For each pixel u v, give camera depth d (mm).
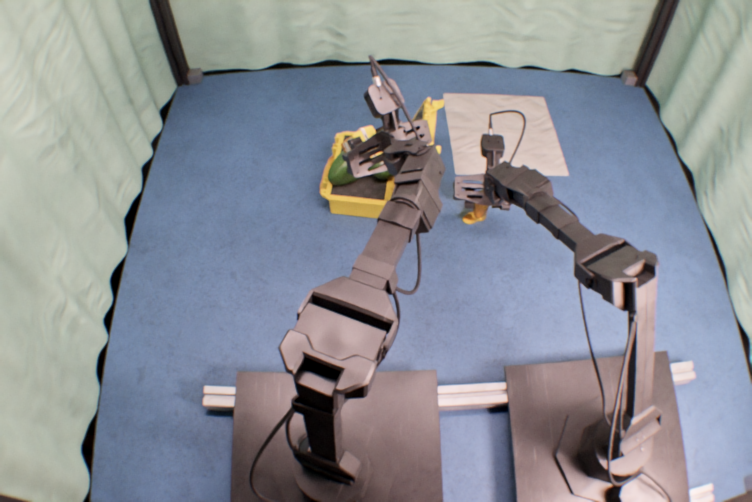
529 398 905
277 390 917
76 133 917
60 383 801
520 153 1273
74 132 908
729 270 1076
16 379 675
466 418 934
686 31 1170
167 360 990
